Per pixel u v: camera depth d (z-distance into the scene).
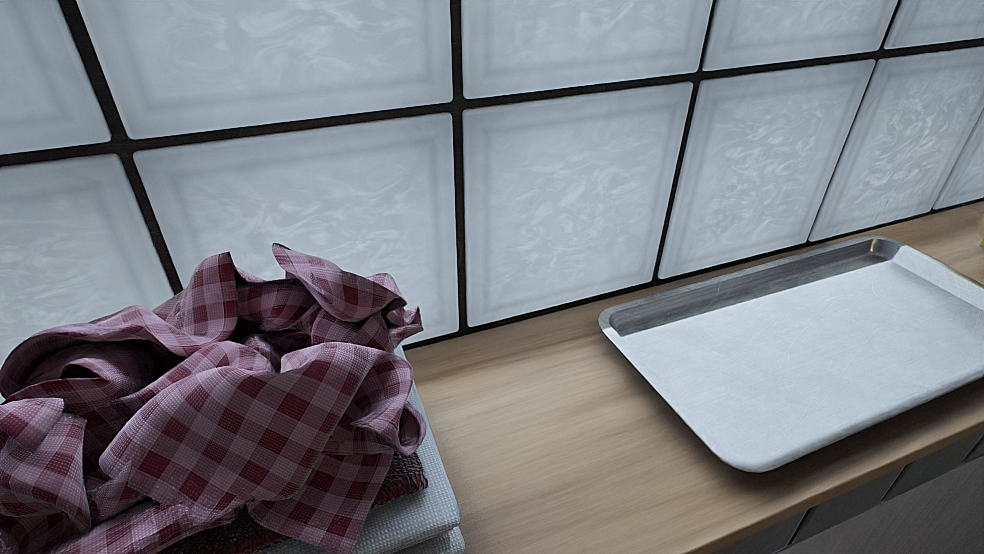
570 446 0.490
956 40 0.656
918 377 0.558
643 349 0.589
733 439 0.494
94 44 0.354
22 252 0.401
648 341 0.600
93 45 0.355
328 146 0.443
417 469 0.346
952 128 0.746
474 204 0.526
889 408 0.500
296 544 0.317
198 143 0.411
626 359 0.581
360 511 0.320
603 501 0.447
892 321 0.630
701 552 0.422
